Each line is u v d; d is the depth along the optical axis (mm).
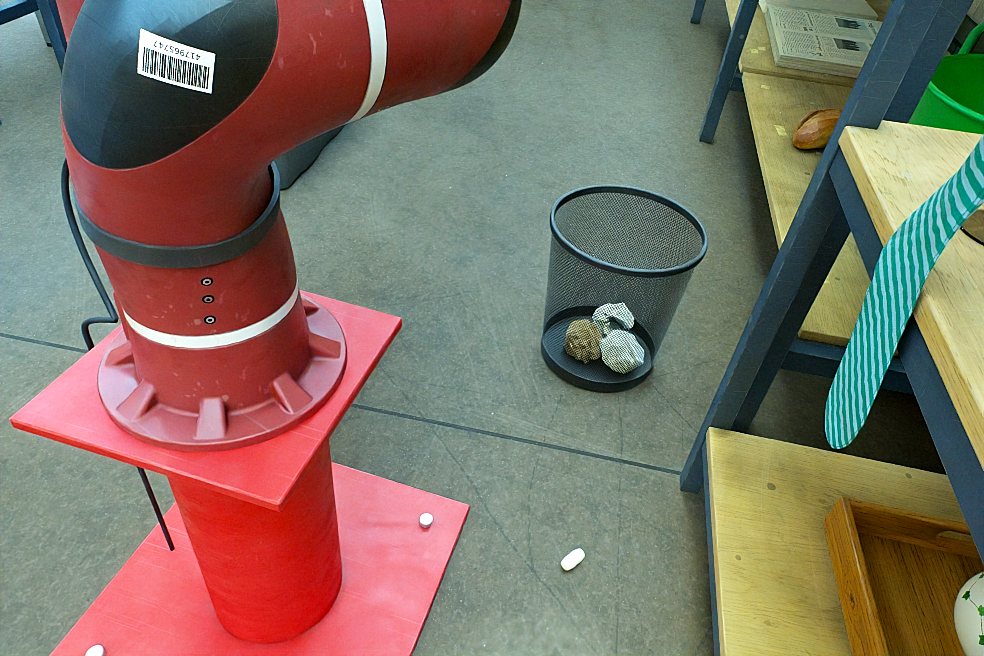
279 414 579
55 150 1669
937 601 798
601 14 2922
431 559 938
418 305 1363
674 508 1055
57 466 1011
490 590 926
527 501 1038
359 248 1489
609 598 934
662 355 1319
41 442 1040
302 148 1657
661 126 2122
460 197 1691
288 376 590
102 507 968
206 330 521
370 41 391
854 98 674
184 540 927
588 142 1991
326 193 1645
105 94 358
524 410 1177
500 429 1140
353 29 379
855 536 794
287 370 592
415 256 1487
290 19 355
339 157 1783
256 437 562
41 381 1128
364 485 1017
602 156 1932
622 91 2305
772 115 1699
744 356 887
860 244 598
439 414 1152
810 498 897
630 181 1836
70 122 385
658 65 2523
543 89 2255
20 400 1095
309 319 673
